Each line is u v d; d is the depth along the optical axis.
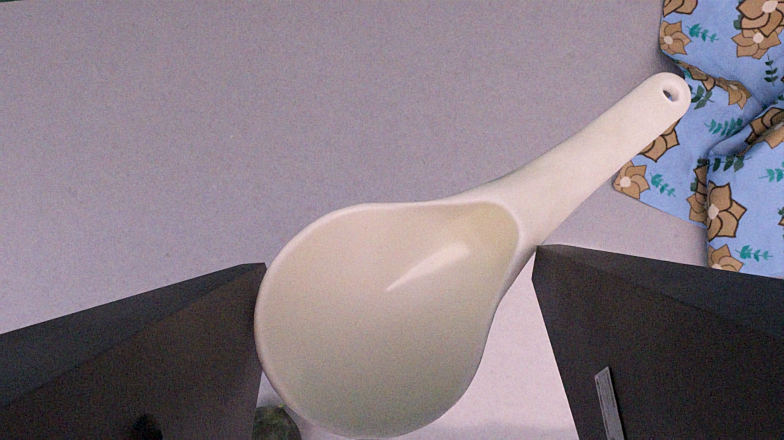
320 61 0.441
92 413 0.052
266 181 0.431
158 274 0.424
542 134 0.433
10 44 0.445
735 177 0.388
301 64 0.441
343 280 0.125
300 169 0.432
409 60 0.441
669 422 0.065
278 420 0.376
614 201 0.427
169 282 0.423
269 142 0.435
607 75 0.438
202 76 0.441
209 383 0.084
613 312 0.081
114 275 0.424
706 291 0.065
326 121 0.436
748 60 0.433
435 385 0.119
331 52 0.442
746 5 0.417
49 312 0.422
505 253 0.127
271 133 0.435
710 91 0.401
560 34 0.442
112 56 0.443
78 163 0.434
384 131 0.435
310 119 0.436
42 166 0.434
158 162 0.434
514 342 0.416
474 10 0.445
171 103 0.439
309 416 0.106
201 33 0.445
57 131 0.437
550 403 0.412
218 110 0.438
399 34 0.443
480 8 0.445
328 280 0.123
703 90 0.400
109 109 0.438
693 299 0.061
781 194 0.384
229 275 0.105
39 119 0.438
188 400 0.075
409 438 0.410
